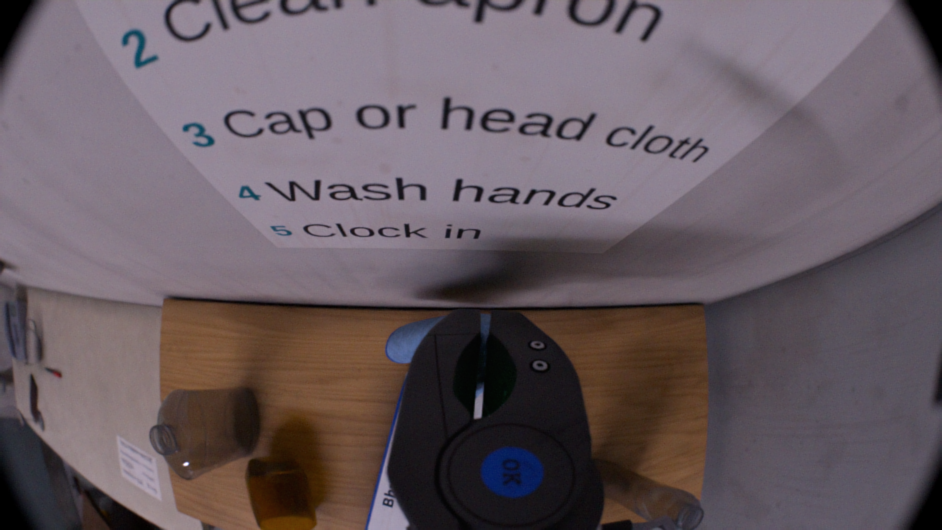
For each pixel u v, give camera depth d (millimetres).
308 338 405
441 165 129
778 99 73
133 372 462
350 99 91
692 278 323
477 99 94
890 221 135
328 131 104
